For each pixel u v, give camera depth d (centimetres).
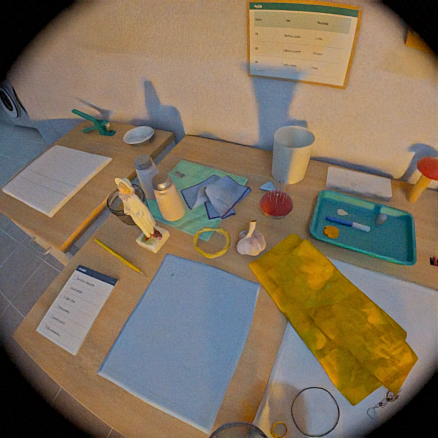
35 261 134.2
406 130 46.0
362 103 46.4
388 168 54.5
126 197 36.6
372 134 50.3
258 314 37.5
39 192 60.3
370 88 43.5
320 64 43.9
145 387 31.3
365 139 51.9
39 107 99.4
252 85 54.1
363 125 49.8
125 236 49.6
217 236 48.0
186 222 50.8
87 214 54.7
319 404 28.5
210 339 35.5
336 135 54.5
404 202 50.3
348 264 41.8
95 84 74.3
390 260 40.3
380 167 55.3
